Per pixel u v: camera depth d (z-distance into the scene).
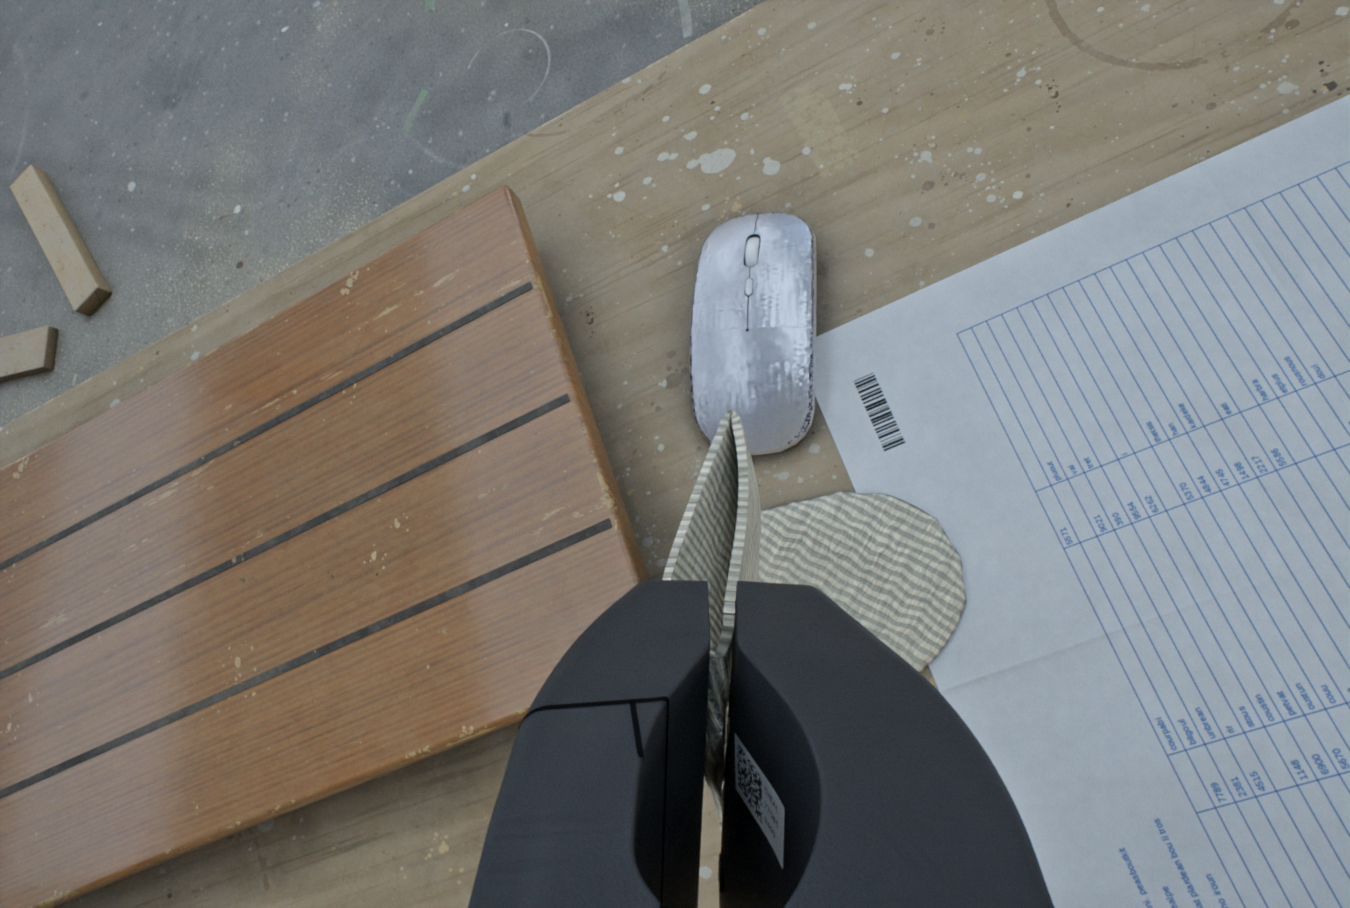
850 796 0.101
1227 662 0.294
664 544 0.374
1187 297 0.325
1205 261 0.326
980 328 0.349
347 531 0.386
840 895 0.089
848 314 0.370
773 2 0.419
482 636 0.351
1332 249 0.312
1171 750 0.294
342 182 1.516
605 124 0.436
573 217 0.430
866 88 0.391
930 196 0.369
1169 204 0.335
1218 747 0.290
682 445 0.382
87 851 0.394
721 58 0.422
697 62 0.426
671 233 0.409
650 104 0.430
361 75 1.563
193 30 1.759
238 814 0.371
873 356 0.361
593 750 0.107
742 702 0.134
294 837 0.403
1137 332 0.328
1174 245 0.331
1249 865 0.280
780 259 0.362
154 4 1.823
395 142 1.495
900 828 0.097
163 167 1.692
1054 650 0.313
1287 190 0.322
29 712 0.426
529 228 0.406
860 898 0.089
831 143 0.391
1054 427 0.331
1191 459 0.312
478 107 1.449
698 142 0.415
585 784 0.102
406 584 0.369
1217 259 0.325
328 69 1.596
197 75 1.722
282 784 0.367
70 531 0.446
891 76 0.388
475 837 0.372
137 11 1.837
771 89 0.408
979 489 0.335
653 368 0.395
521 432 0.367
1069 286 0.341
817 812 0.103
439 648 0.357
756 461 0.368
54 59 1.899
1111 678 0.305
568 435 0.359
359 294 0.416
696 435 0.381
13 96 1.919
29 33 1.954
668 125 0.423
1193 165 0.336
